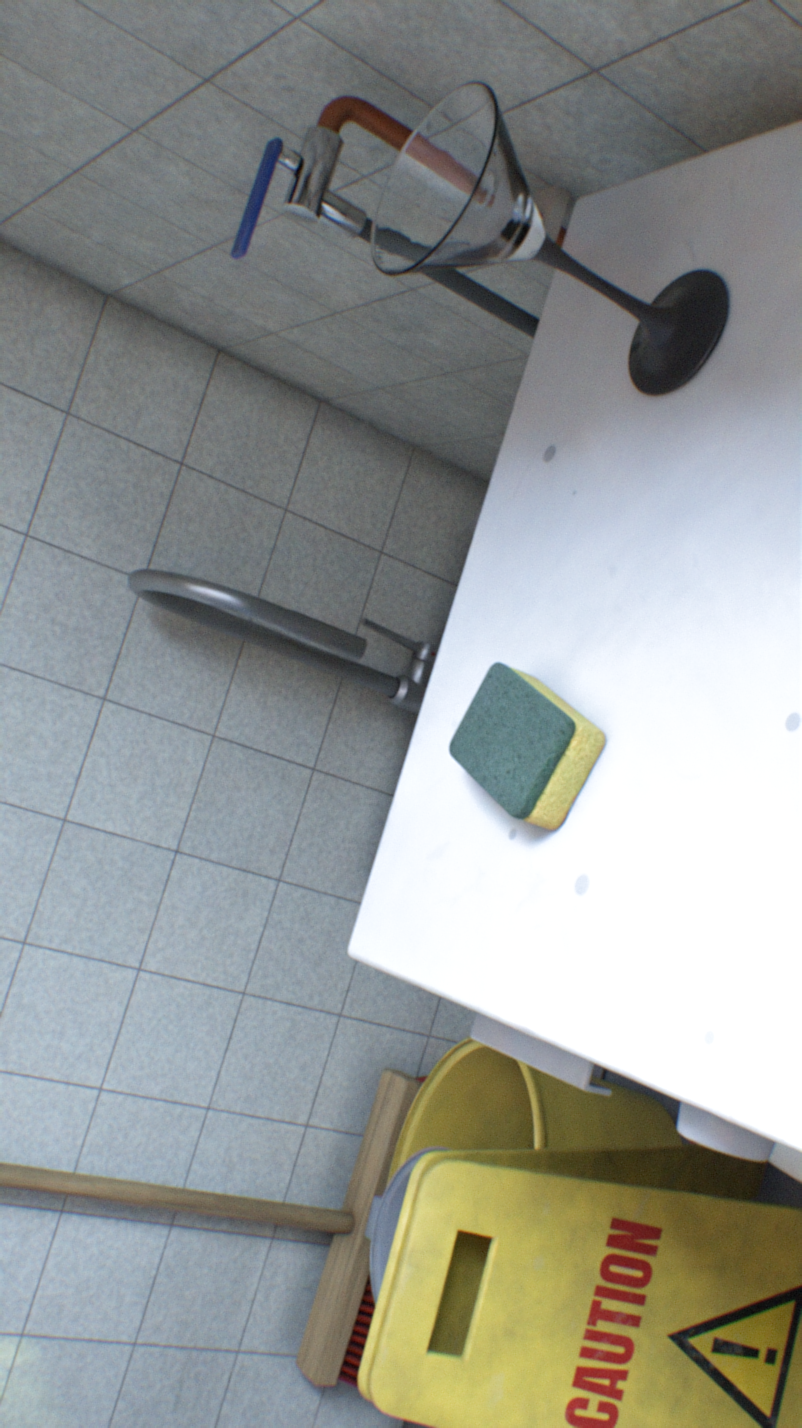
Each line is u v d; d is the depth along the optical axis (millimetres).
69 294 1690
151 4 1047
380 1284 1744
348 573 1916
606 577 871
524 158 1104
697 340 860
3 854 1697
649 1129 1780
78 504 1714
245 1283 1911
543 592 918
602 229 991
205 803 1830
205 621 1745
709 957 714
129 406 1739
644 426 886
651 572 839
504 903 855
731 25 873
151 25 1076
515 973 828
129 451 1743
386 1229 1776
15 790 1699
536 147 1082
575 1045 771
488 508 1000
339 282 1459
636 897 768
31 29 1137
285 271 1473
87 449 1715
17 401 1667
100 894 1764
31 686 1700
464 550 2011
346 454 1901
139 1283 1830
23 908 1714
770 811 711
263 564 1849
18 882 1709
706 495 820
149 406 1752
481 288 1108
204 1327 1884
